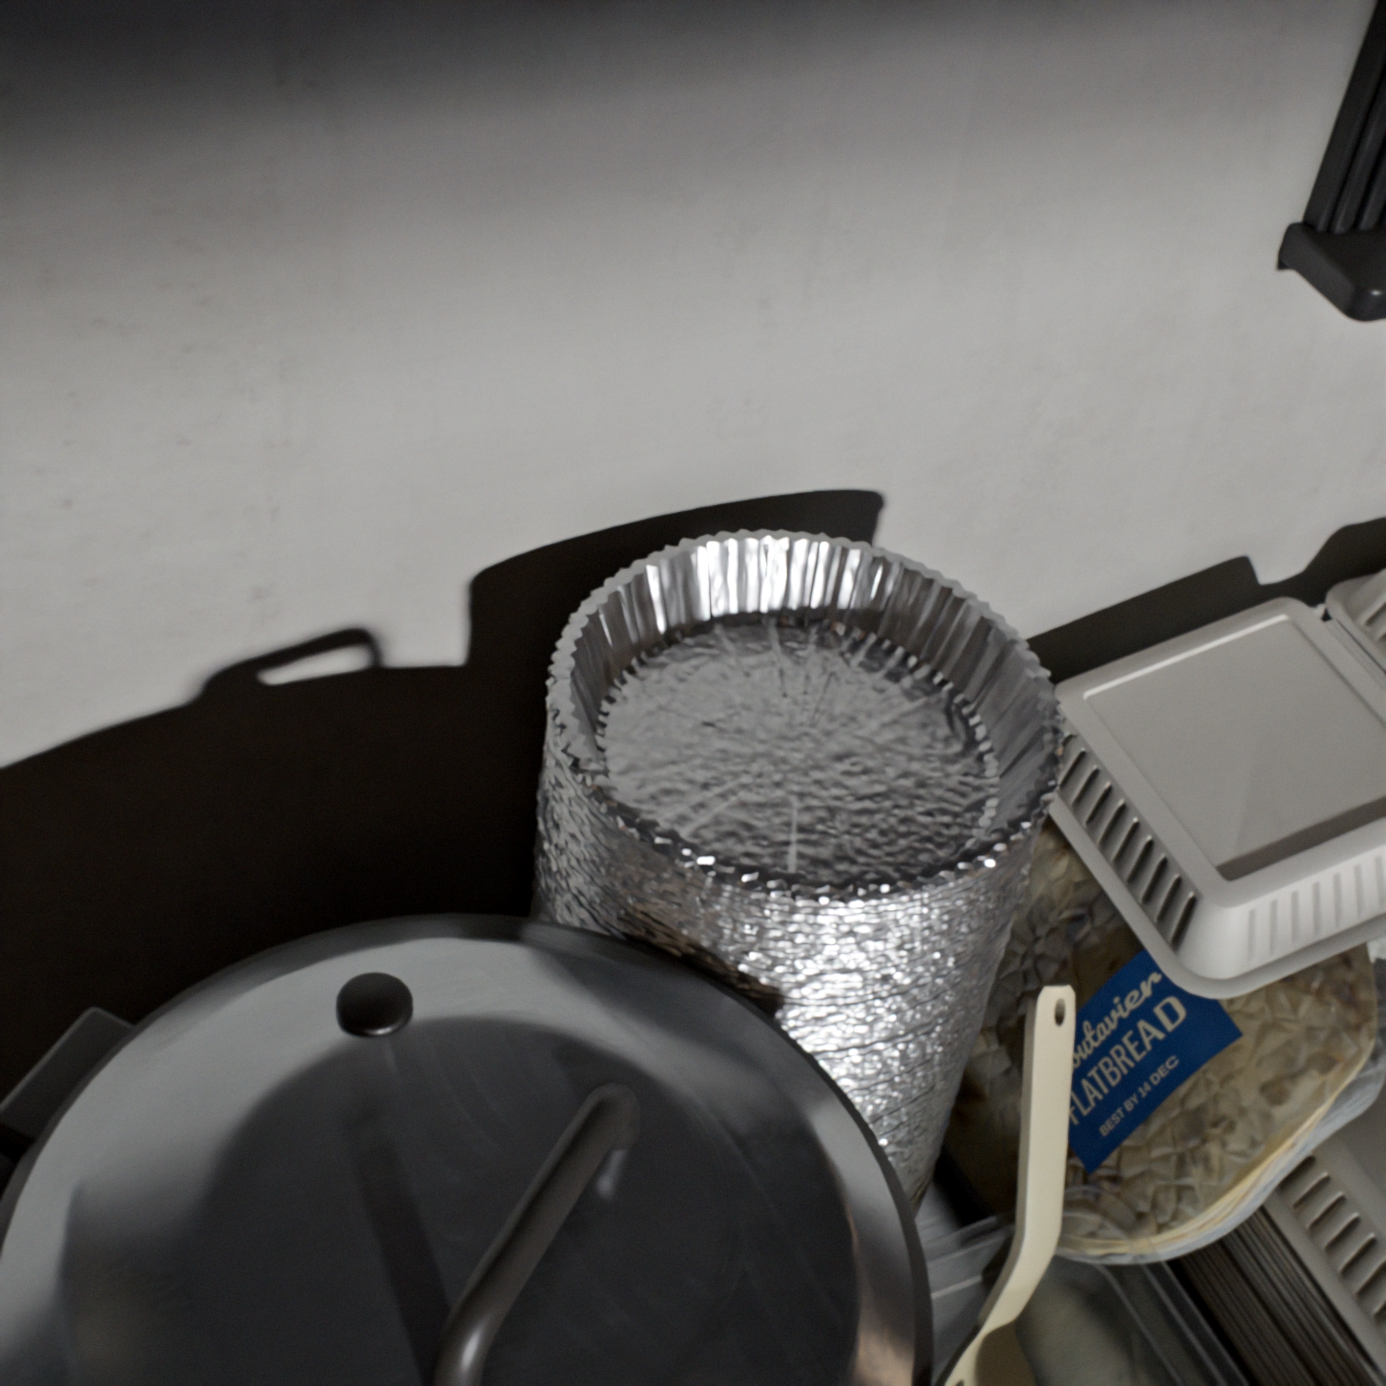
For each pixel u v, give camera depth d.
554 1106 0.839
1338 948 1.164
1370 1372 1.100
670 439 1.057
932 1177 1.200
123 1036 0.887
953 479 1.167
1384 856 1.163
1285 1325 1.164
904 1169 1.112
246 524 0.981
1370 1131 1.157
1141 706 1.242
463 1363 0.726
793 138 0.964
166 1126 0.825
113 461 0.927
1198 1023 1.154
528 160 0.913
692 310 1.007
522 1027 0.867
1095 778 1.220
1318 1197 1.140
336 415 0.961
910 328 1.076
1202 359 1.187
